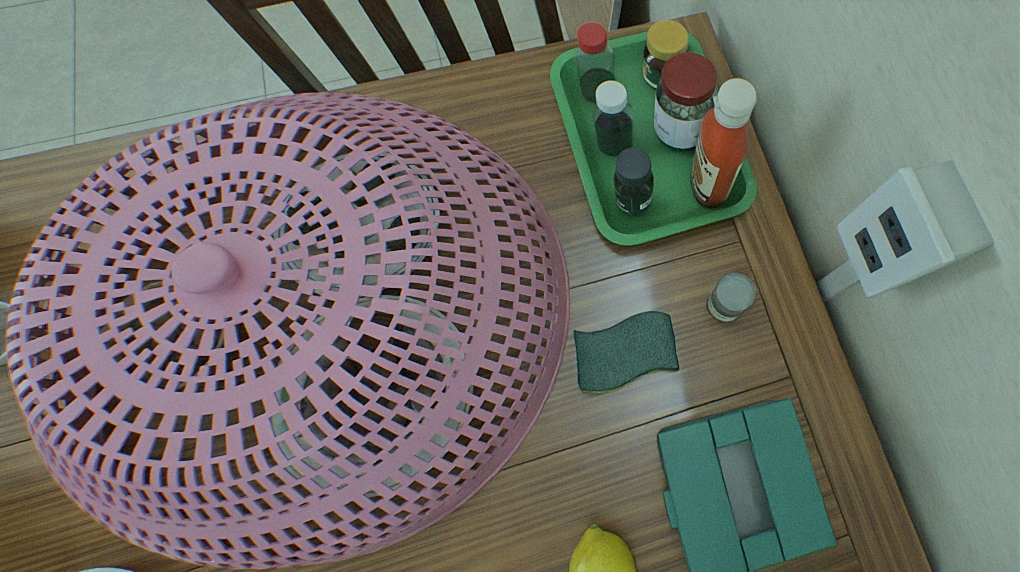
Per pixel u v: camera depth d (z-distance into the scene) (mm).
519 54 663
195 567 481
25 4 1492
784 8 530
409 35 1535
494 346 449
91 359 374
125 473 356
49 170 583
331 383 491
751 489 518
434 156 473
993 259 347
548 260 526
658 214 607
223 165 423
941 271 403
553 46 670
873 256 425
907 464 546
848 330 595
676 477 457
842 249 554
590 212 606
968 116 334
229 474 361
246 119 436
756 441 470
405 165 441
